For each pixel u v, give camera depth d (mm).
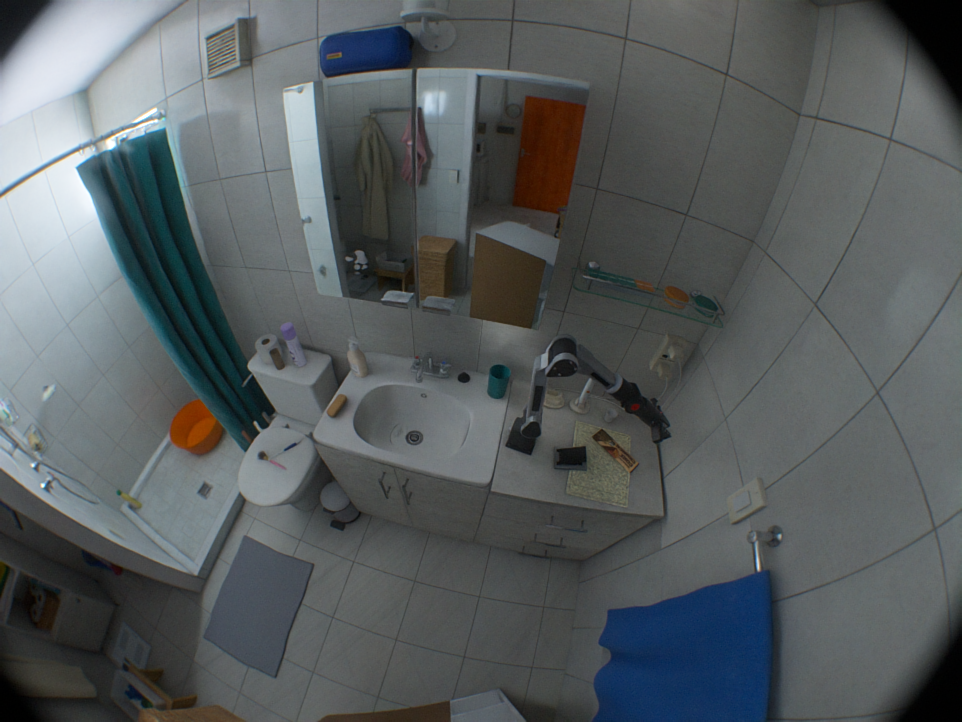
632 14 358
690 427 890
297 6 417
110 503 1168
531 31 452
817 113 295
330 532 1545
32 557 448
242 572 1283
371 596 1329
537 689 1018
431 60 542
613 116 559
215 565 1275
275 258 1077
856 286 305
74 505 617
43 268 638
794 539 360
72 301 869
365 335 1271
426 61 545
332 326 1277
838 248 342
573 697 874
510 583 1424
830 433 349
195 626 990
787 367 502
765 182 522
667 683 405
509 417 1126
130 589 980
